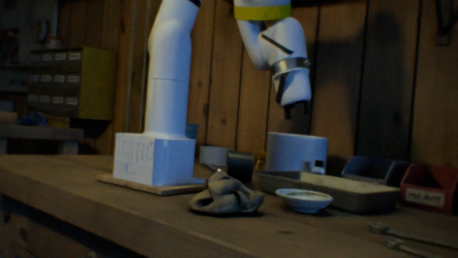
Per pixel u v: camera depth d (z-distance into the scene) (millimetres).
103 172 961
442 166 995
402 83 1114
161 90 820
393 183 965
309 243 531
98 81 1877
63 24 2270
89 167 1020
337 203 775
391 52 1135
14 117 1736
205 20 1587
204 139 1569
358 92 1190
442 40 1048
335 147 1228
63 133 1763
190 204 642
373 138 1158
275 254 472
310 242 536
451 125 1035
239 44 1478
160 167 784
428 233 656
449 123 1038
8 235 990
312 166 1054
